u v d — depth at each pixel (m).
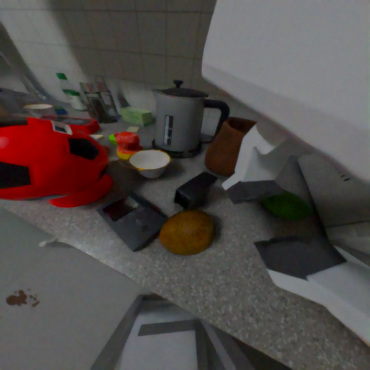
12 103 0.790
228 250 0.203
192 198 0.162
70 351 0.535
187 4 0.305
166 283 0.165
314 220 0.265
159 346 0.445
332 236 0.218
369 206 0.194
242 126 0.290
